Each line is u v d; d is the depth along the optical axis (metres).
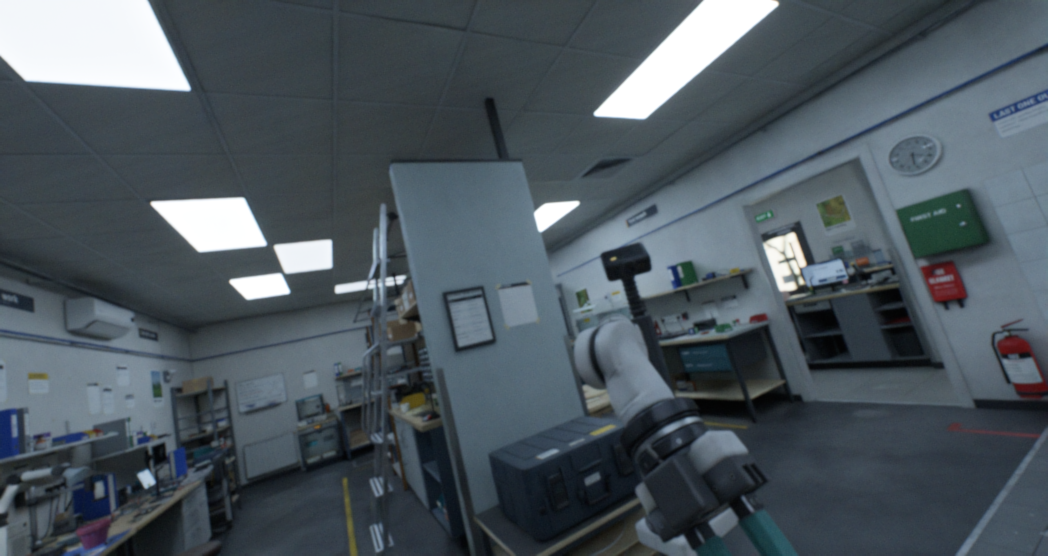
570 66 2.404
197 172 2.524
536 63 2.300
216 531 4.221
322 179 2.996
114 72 1.676
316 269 5.261
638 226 5.576
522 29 2.018
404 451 4.053
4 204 2.382
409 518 3.509
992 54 2.589
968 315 2.868
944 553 1.678
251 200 3.037
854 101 3.252
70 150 2.068
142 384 4.794
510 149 3.270
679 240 4.998
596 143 3.567
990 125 2.642
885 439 2.781
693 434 0.283
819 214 6.369
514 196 2.375
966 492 2.023
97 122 1.930
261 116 2.169
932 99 2.822
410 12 1.758
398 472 4.590
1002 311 2.722
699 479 0.263
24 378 2.972
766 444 3.186
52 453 3.121
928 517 1.913
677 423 0.290
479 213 2.242
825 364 4.900
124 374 4.416
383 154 2.857
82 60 1.588
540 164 3.748
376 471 2.243
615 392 0.336
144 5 1.441
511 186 2.384
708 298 4.757
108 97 1.804
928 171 2.935
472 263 2.147
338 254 4.865
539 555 1.367
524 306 2.220
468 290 2.084
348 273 5.863
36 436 2.903
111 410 4.039
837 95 3.345
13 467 2.734
